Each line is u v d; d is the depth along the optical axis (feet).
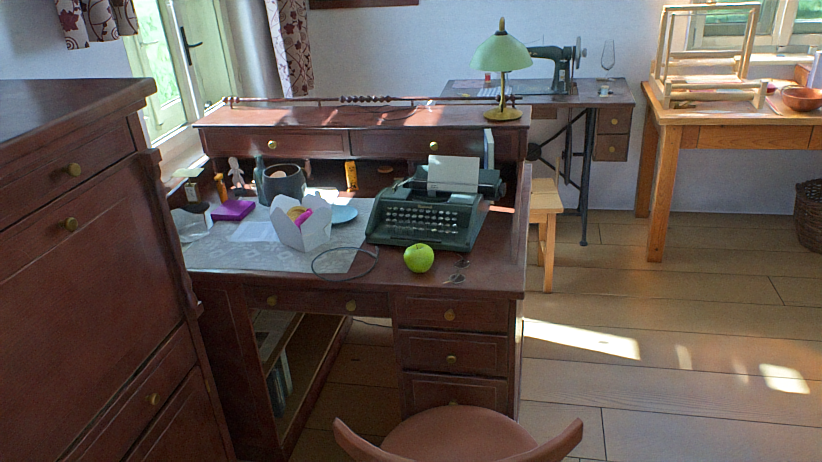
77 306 3.744
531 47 9.448
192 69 7.916
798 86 8.747
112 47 6.056
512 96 6.557
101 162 3.905
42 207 3.464
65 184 3.629
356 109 6.955
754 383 7.090
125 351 4.203
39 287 3.451
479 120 6.307
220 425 5.538
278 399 6.526
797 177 10.361
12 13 4.903
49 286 3.522
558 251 10.059
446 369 5.349
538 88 9.783
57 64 5.377
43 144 3.273
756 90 8.548
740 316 8.221
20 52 4.992
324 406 7.198
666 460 6.202
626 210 11.225
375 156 6.601
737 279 9.007
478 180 5.719
